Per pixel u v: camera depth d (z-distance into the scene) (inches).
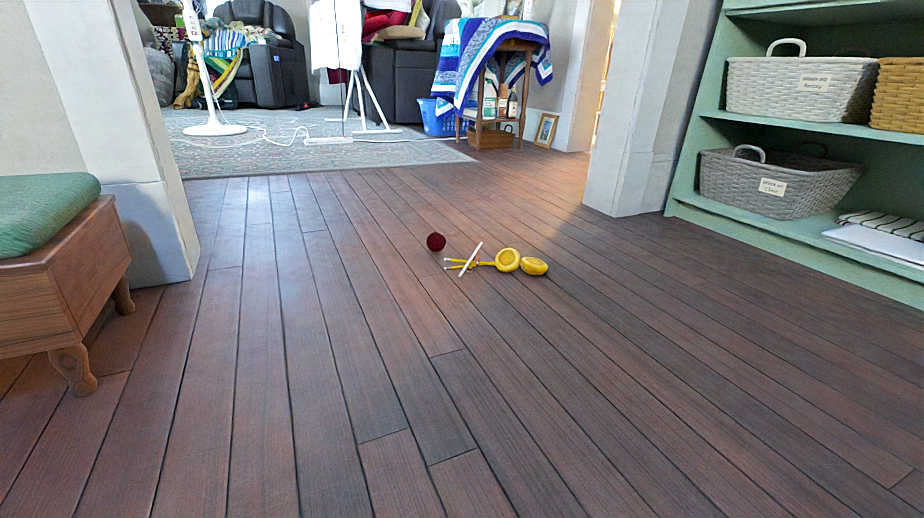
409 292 38.33
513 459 22.43
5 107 29.23
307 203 60.71
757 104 50.19
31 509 18.94
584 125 106.13
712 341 33.26
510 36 88.44
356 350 30.35
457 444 23.17
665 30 50.33
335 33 109.27
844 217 49.42
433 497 20.27
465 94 93.53
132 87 31.16
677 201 61.45
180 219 37.83
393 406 25.55
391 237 50.25
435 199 65.22
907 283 39.98
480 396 26.62
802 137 58.96
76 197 25.74
